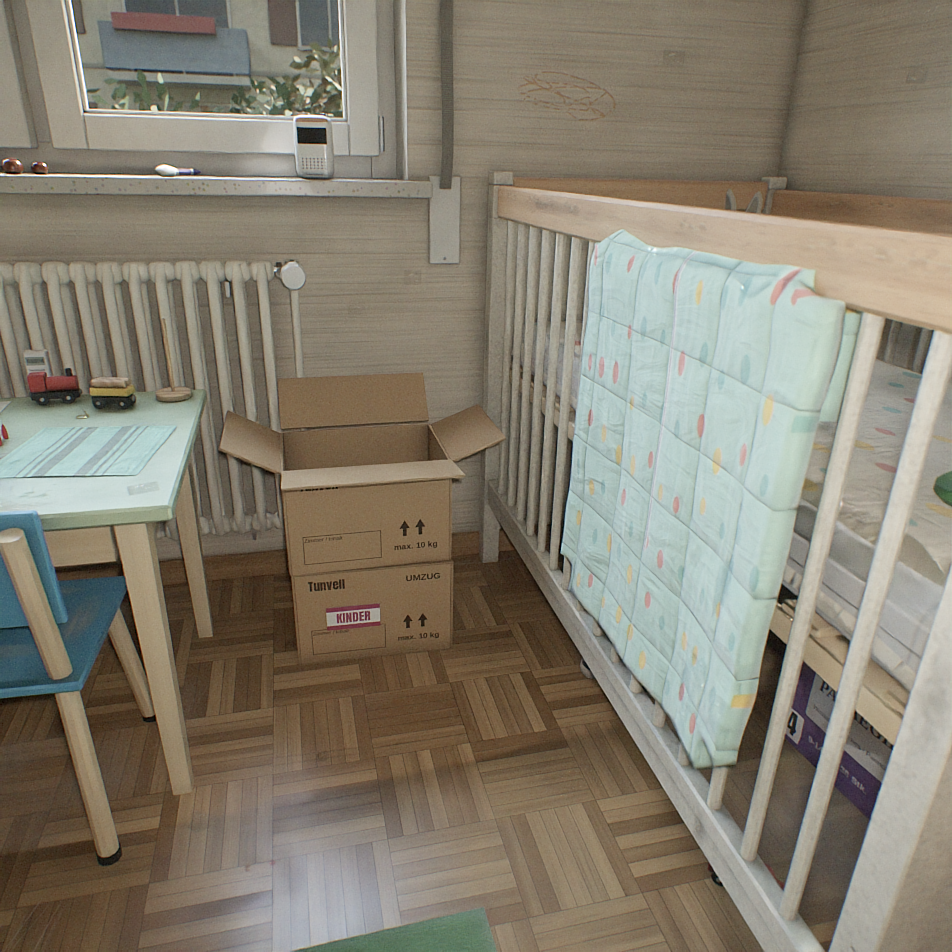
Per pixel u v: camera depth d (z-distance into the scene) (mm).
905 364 1341
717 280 709
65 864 1006
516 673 1404
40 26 1300
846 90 1429
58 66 1328
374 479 1194
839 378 643
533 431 1369
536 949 910
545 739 1244
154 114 1400
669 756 919
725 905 970
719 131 1577
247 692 1338
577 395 1139
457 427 1446
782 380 619
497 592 1668
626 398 923
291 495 1272
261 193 1359
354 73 1444
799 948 693
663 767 937
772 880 758
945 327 486
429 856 1029
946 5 1206
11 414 1205
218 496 1526
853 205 1372
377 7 1460
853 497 721
